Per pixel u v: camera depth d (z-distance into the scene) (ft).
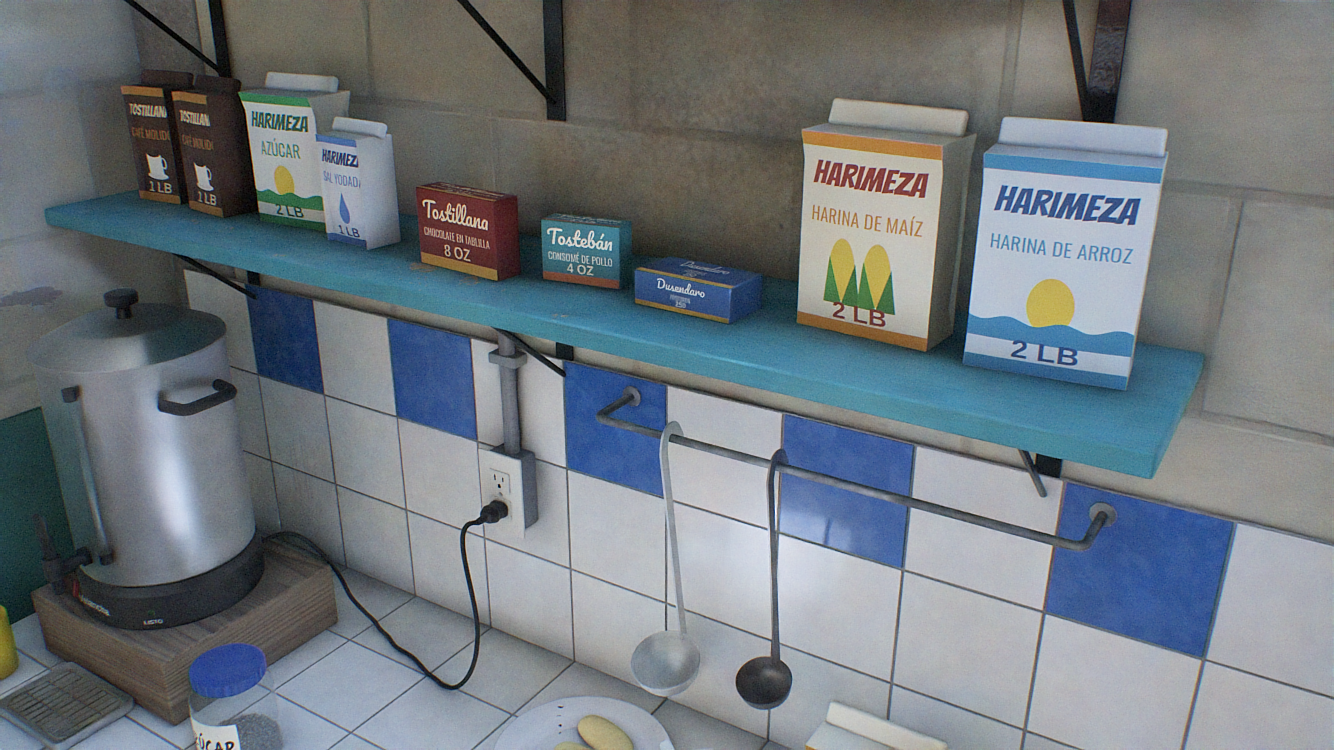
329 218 4.250
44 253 5.186
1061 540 3.251
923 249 3.026
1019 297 2.880
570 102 4.050
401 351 4.961
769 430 4.007
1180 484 3.290
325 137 4.095
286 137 4.312
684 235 3.968
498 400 4.722
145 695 4.632
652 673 4.372
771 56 3.561
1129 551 3.413
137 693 4.669
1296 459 3.087
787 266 3.781
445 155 4.471
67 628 4.849
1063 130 2.829
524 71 3.869
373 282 3.783
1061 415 2.717
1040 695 3.750
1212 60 2.882
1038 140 2.853
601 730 4.490
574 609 4.891
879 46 3.358
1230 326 3.071
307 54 4.717
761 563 4.228
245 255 4.123
